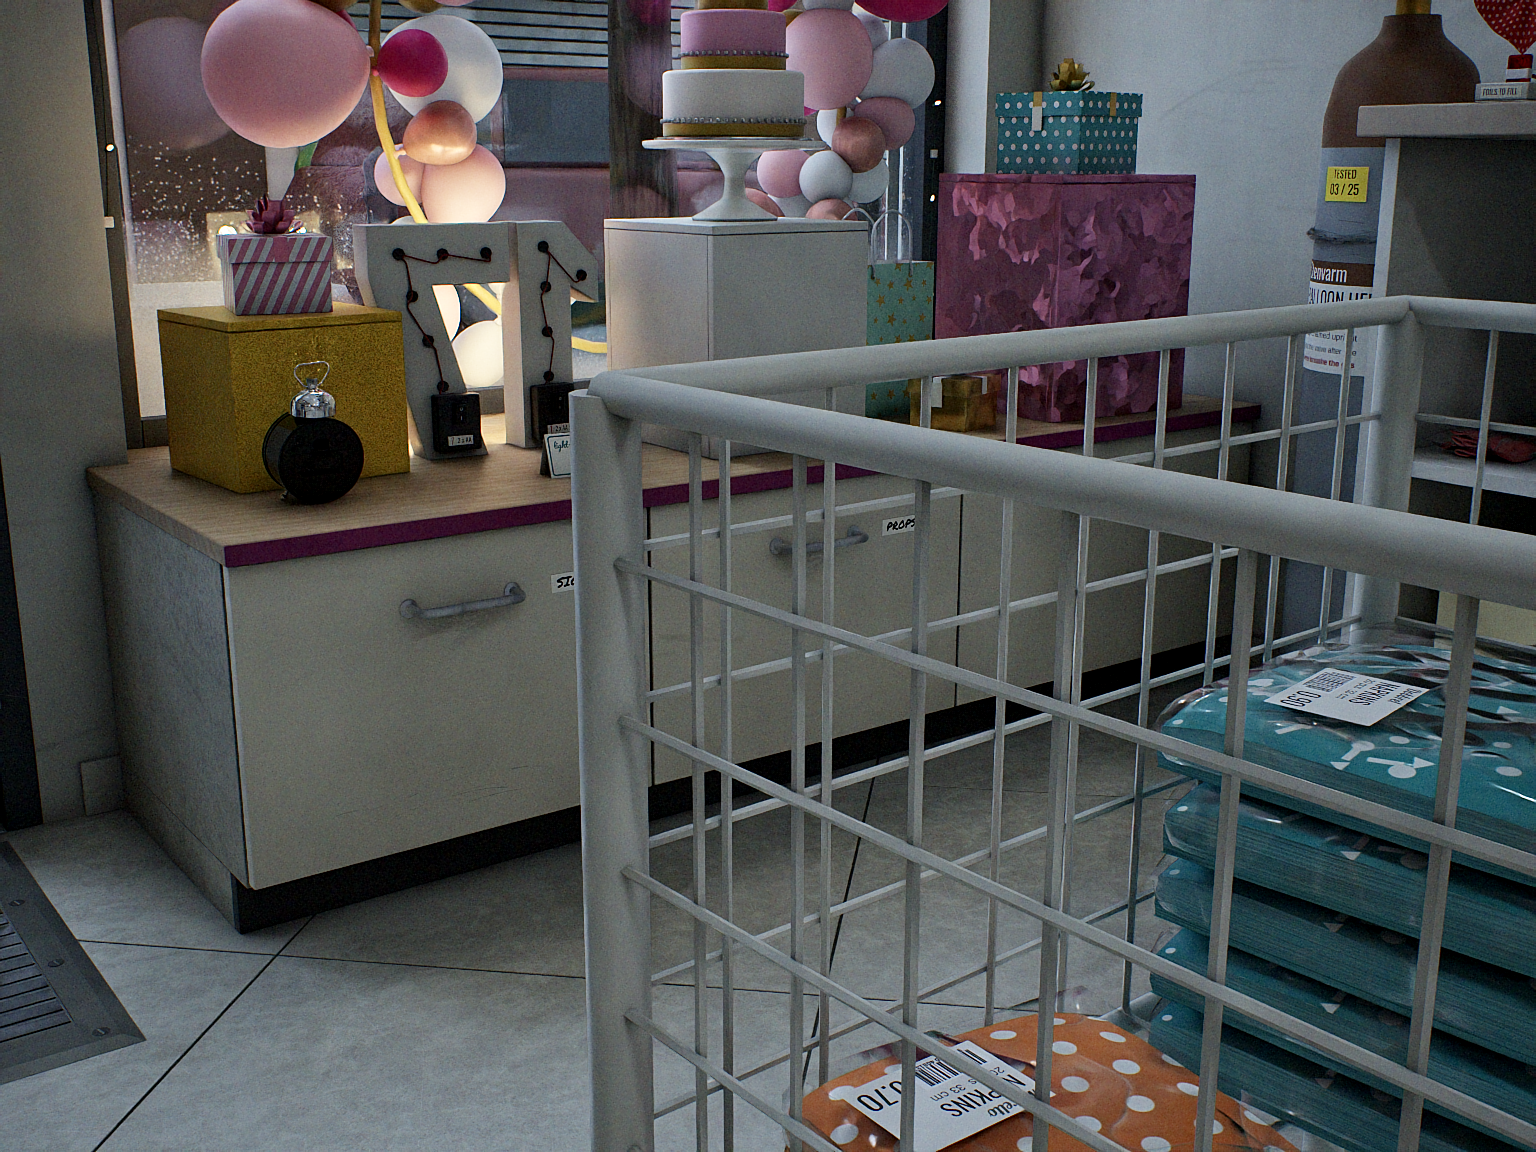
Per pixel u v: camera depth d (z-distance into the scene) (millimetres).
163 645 1897
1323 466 2257
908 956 386
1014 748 2396
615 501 449
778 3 2469
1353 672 645
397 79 2071
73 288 2009
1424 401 1882
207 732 1803
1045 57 2888
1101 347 576
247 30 1944
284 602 1709
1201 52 2620
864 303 2223
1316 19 2445
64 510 2055
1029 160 2473
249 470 1895
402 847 1851
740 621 2080
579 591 459
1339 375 2215
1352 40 2403
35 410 2011
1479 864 526
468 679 1859
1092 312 2421
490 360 2323
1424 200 1803
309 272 1947
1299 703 594
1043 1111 355
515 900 1901
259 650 1703
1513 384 1992
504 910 1876
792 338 2158
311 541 1699
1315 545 279
